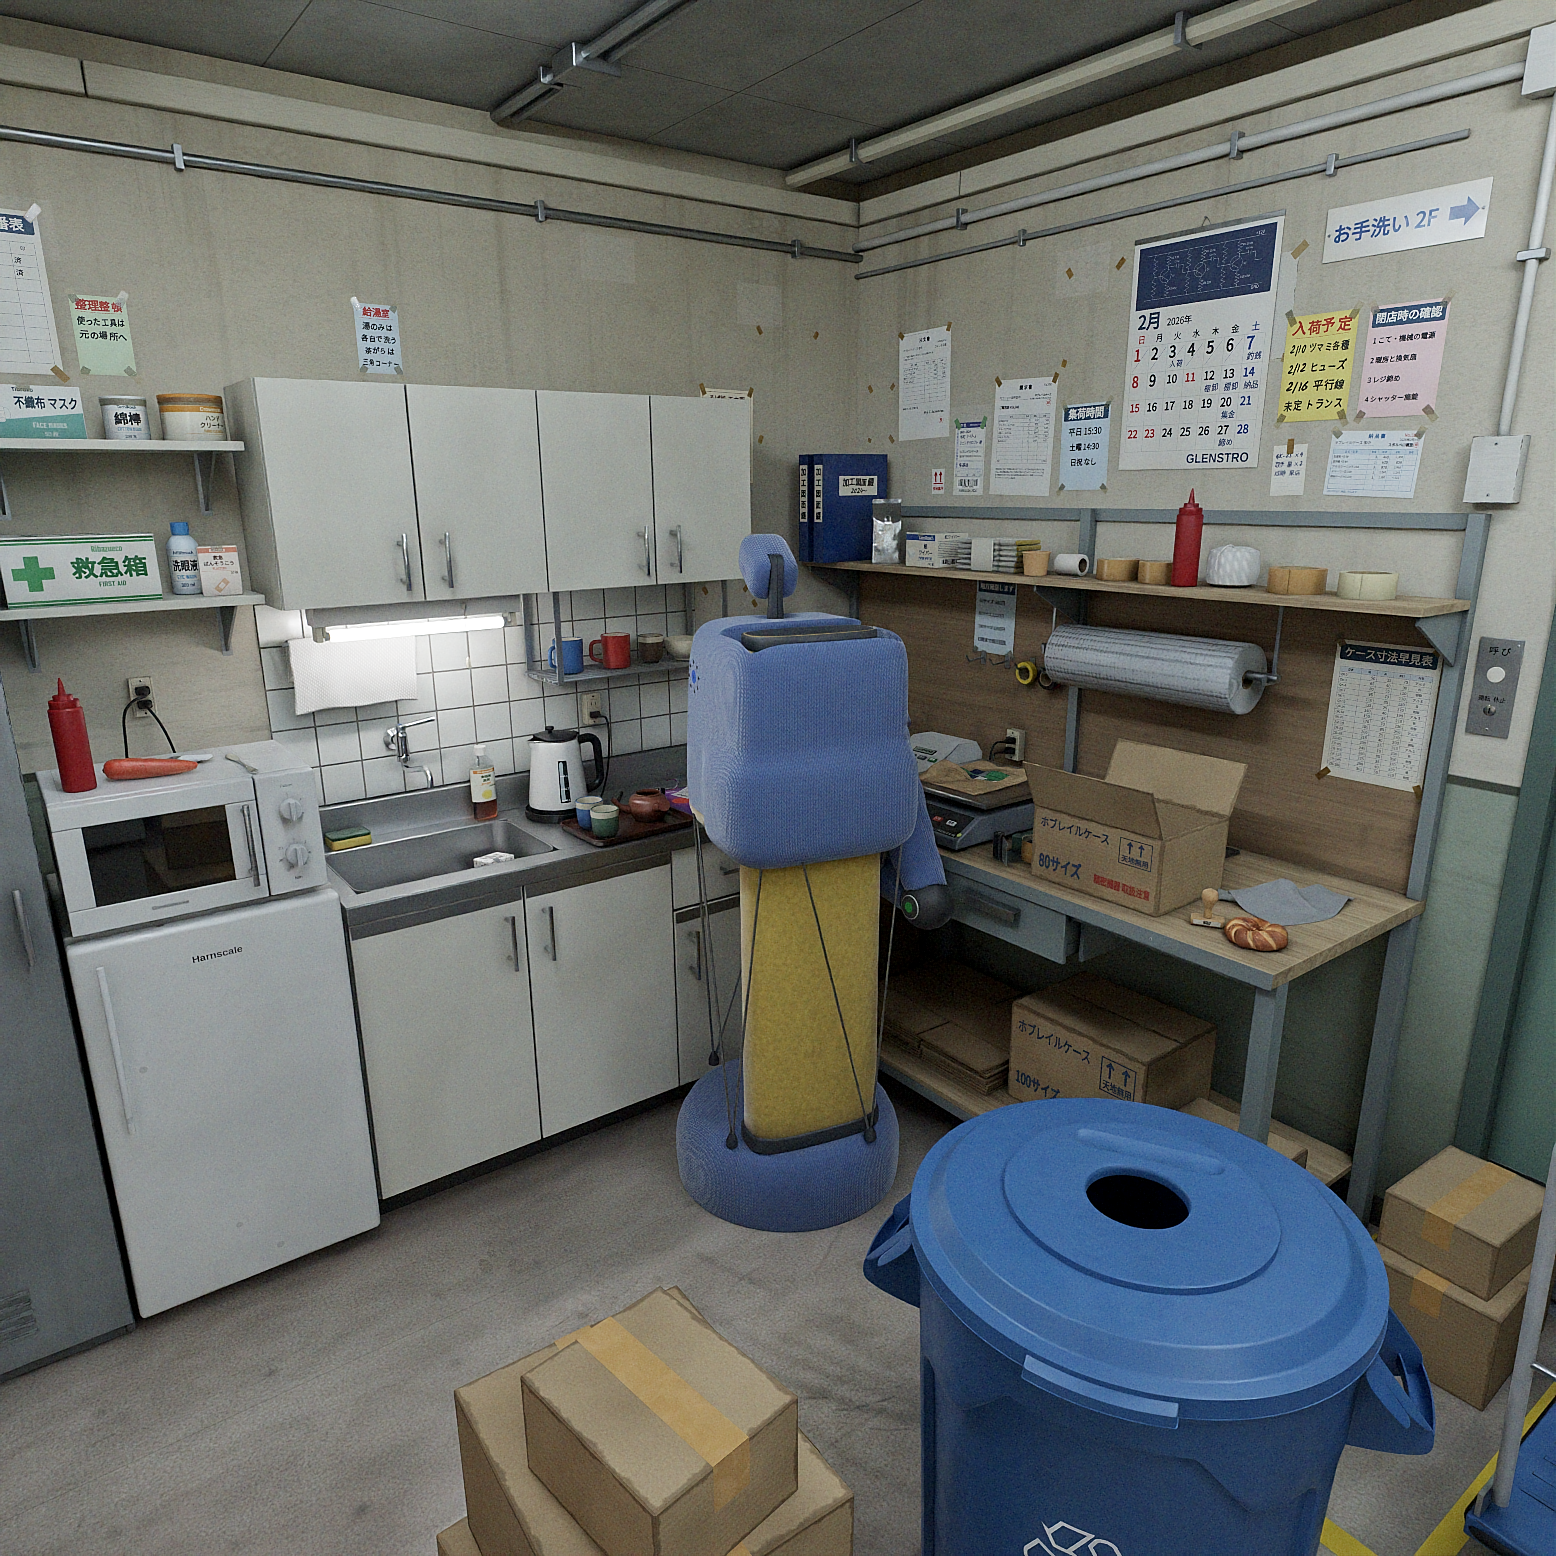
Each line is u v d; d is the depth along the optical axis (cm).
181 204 223.6
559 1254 240.3
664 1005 282.6
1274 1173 146.4
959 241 295.0
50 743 230.3
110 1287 213.2
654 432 266.3
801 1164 244.2
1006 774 279.8
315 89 233.4
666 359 296.4
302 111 230.3
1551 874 209.9
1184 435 251.4
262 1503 181.9
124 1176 208.6
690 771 245.4
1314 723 237.2
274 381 214.5
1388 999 229.9
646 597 307.9
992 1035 286.1
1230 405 241.4
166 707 242.0
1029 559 269.1
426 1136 249.4
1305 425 229.3
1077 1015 257.5
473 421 239.4
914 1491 183.0
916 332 313.0
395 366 255.0
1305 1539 129.1
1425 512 213.5
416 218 251.0
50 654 226.9
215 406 221.2
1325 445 226.7
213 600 223.3
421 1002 241.4
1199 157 235.2
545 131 264.1
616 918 267.7
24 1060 195.8
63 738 195.8
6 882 188.2
